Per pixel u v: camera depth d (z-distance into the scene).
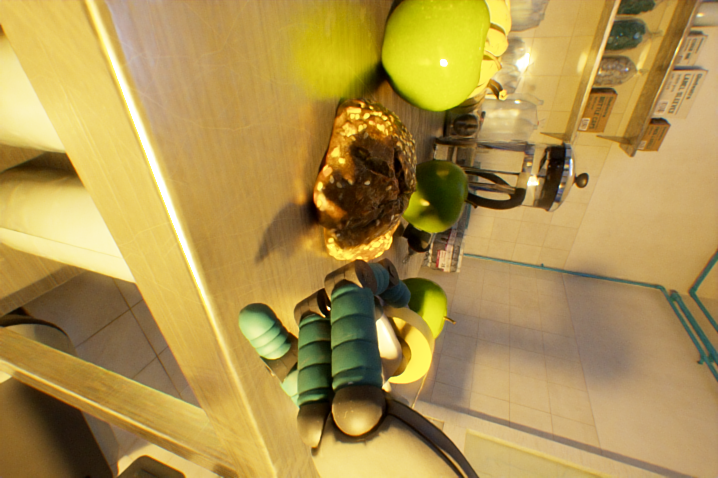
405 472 0.081
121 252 0.120
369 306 0.104
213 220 0.113
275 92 0.133
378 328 0.247
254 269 0.140
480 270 2.790
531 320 2.284
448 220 0.337
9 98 0.329
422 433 0.085
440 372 1.944
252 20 0.114
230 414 0.166
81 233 0.393
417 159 0.431
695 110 1.923
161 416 0.332
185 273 0.112
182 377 1.148
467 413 1.725
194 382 0.161
